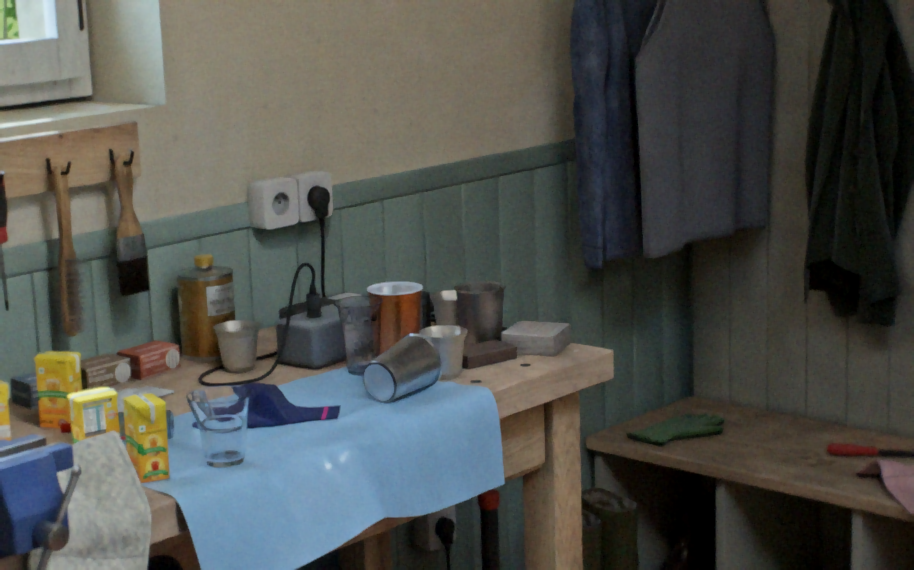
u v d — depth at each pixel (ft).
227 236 10.020
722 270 13.188
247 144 10.082
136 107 9.607
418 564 11.566
